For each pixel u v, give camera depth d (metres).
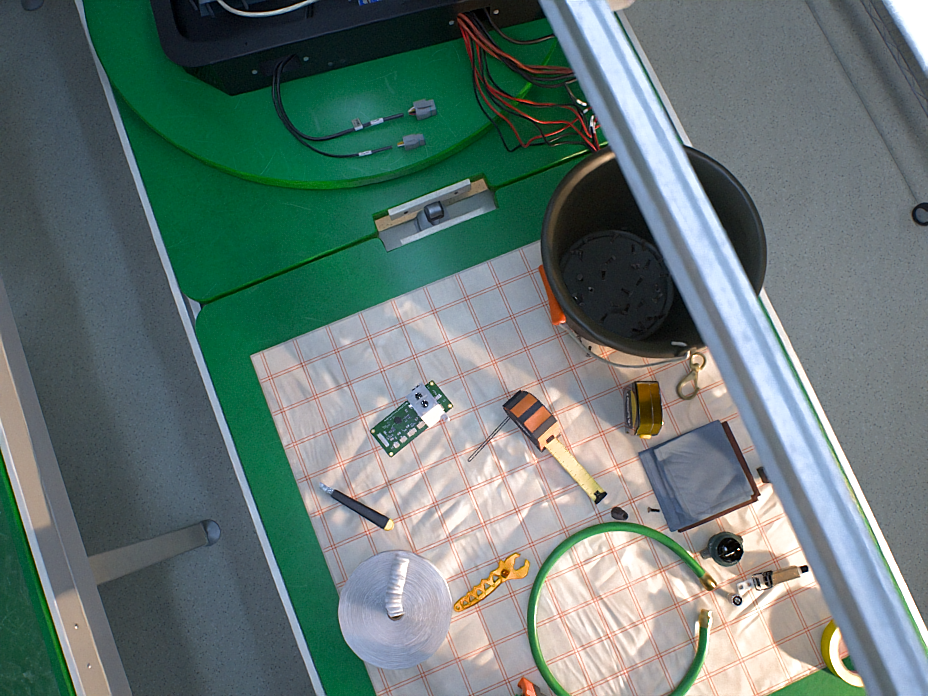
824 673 0.999
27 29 2.045
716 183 0.888
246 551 1.795
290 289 1.091
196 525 1.709
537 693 0.952
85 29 1.174
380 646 0.979
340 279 1.094
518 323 1.083
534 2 1.074
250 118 1.095
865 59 2.041
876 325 1.904
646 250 1.098
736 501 1.031
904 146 1.995
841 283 1.924
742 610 1.013
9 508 1.032
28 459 1.093
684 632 1.007
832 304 1.913
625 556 1.025
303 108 1.098
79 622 1.053
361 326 1.081
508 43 1.119
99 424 1.848
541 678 0.996
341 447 1.050
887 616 0.348
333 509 1.034
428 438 1.053
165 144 1.132
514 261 1.100
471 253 1.103
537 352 1.076
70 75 2.019
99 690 1.031
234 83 1.067
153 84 1.104
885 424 1.858
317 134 1.091
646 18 2.058
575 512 1.035
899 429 1.856
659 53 2.039
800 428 0.363
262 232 1.107
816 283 1.923
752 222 0.869
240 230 1.107
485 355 1.074
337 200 1.116
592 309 1.081
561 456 1.038
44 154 1.977
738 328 0.373
